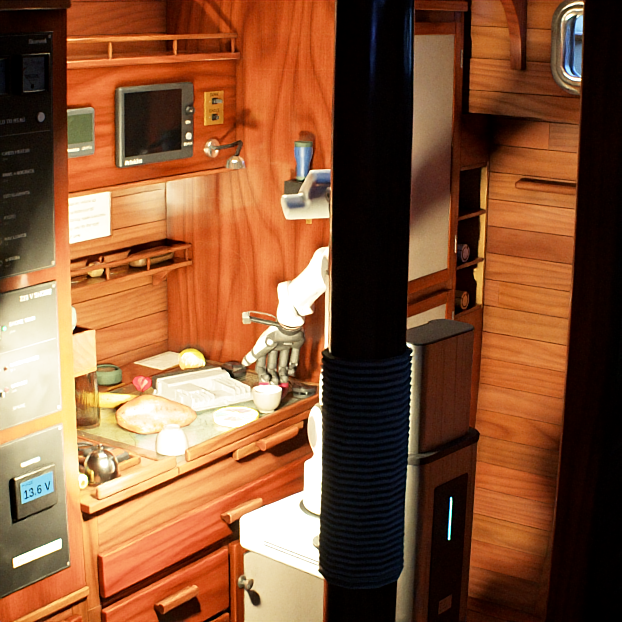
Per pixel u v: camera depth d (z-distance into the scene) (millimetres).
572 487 2188
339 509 1508
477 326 3899
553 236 3735
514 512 3924
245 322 2920
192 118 3144
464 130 3639
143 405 2874
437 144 3484
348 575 1523
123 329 3459
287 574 3167
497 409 3943
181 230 3513
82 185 2886
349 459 1488
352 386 1463
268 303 3387
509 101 3551
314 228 3254
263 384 3148
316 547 2476
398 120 1402
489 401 3956
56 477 2429
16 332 2285
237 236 3403
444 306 3660
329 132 3171
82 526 2517
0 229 2214
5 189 2209
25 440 2343
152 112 3014
